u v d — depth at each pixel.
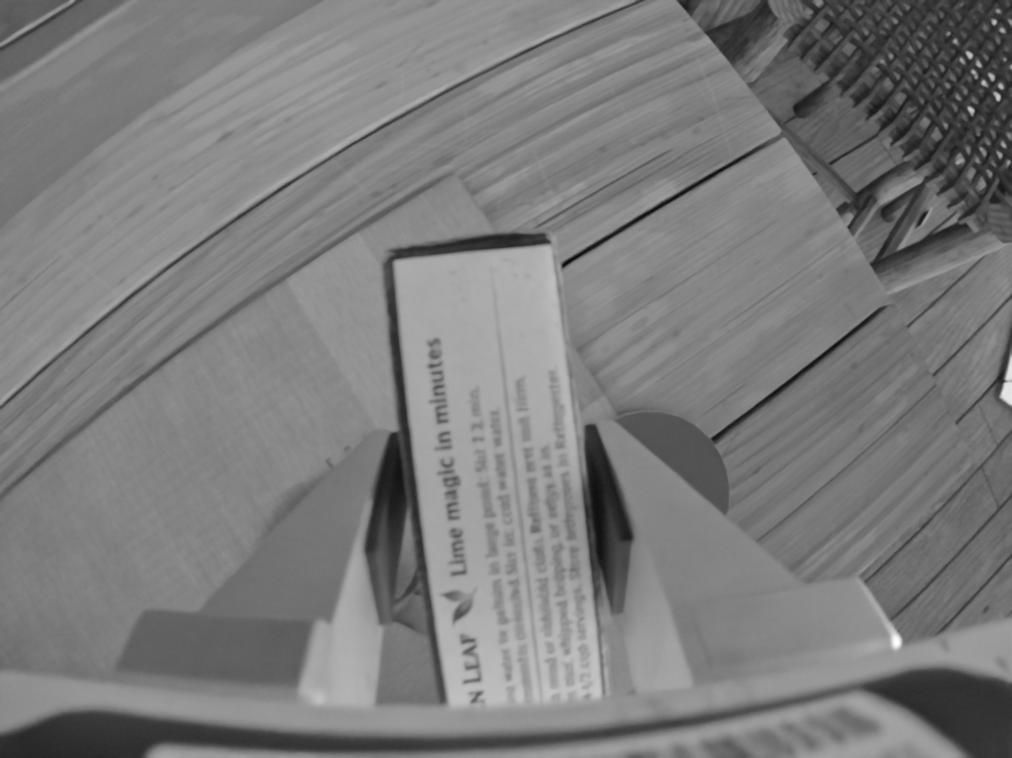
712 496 0.337
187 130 0.338
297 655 0.054
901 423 0.356
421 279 0.091
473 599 0.089
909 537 1.283
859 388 0.355
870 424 0.354
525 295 0.092
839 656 0.052
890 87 1.373
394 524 0.096
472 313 0.091
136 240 0.331
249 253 0.336
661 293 0.351
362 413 0.330
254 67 0.344
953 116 0.498
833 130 1.345
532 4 0.359
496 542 0.090
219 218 0.336
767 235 0.358
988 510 1.306
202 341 0.326
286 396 0.328
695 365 0.349
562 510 0.091
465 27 0.355
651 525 0.080
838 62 0.494
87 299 0.326
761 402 0.361
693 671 0.053
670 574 0.070
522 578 0.090
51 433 0.319
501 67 0.355
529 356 0.092
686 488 0.088
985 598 1.289
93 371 0.324
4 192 0.301
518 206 0.349
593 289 0.348
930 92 0.498
